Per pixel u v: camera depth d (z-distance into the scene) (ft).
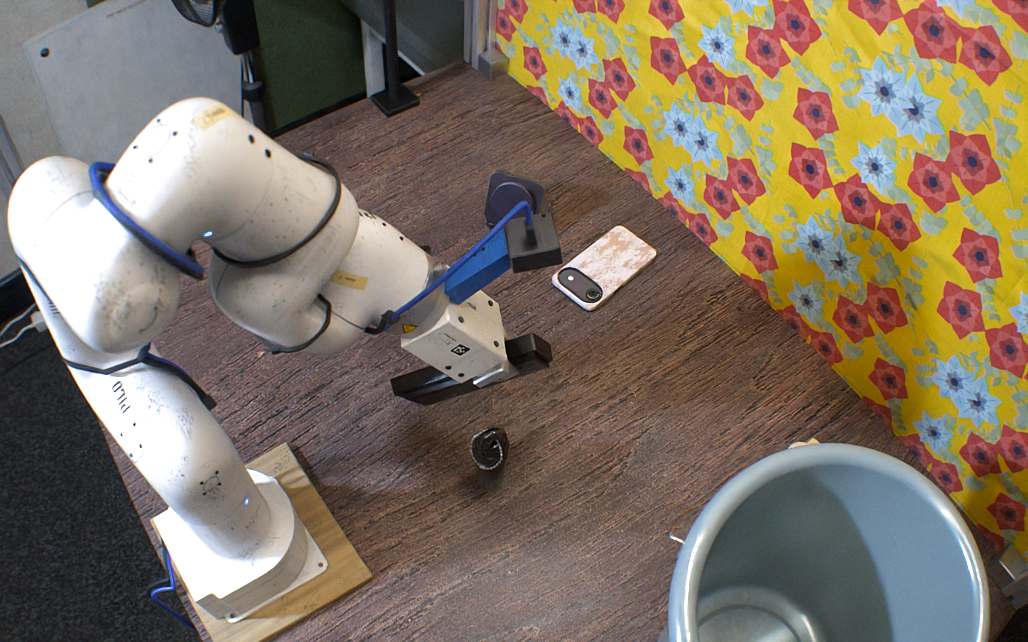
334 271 1.795
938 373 2.586
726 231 3.323
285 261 1.635
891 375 2.823
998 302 2.195
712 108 3.002
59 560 4.934
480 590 2.545
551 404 2.982
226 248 1.517
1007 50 1.729
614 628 2.477
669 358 3.124
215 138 1.297
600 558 2.627
